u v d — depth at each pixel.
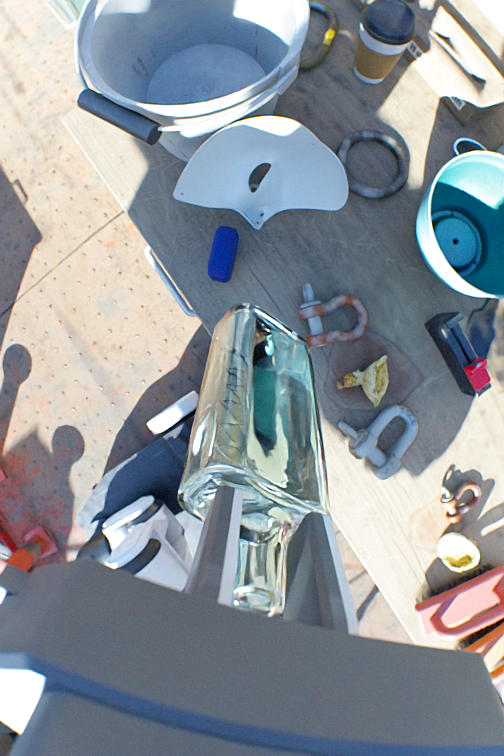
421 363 0.441
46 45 1.216
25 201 1.318
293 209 0.432
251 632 0.059
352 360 0.449
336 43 0.392
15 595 0.061
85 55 0.268
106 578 0.061
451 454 0.452
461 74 0.338
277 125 0.304
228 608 0.063
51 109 1.257
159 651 0.051
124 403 1.384
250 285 0.449
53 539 1.479
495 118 0.384
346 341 0.432
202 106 0.260
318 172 0.368
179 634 0.055
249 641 0.057
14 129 1.281
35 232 1.331
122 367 1.367
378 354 0.445
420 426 0.451
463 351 0.418
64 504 1.470
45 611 0.052
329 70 0.400
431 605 0.443
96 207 1.297
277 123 0.301
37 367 1.400
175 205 0.444
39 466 1.458
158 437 1.254
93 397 1.393
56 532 1.494
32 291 1.363
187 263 0.453
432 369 0.441
